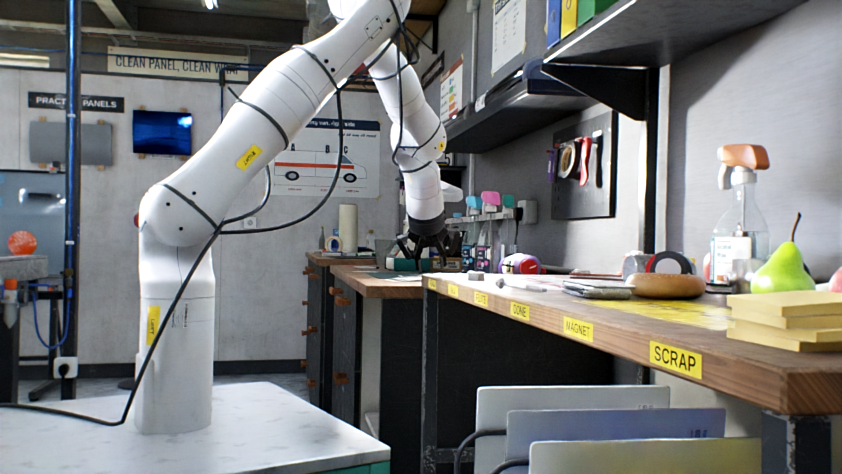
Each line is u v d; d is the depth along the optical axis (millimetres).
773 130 1346
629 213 1874
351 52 1040
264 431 957
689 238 1603
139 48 8896
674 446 1096
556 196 2322
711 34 1429
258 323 5343
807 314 543
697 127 1583
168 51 8939
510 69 2876
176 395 945
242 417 1029
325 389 3393
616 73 1695
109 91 5155
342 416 2647
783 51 1326
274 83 993
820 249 1226
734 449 1114
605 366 1932
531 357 1896
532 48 2629
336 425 990
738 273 1018
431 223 1446
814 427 466
